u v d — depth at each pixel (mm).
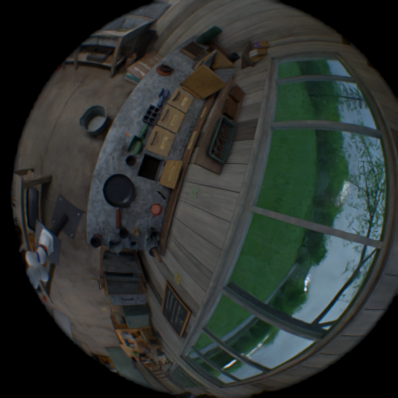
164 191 939
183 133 939
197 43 666
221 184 666
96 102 782
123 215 744
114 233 685
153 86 649
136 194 792
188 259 719
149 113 703
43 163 404
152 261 1110
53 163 558
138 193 801
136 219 817
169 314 735
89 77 478
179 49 606
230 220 576
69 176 796
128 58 616
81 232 977
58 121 427
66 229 786
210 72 607
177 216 903
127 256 1159
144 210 852
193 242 719
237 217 570
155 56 812
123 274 1161
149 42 541
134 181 766
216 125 585
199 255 662
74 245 875
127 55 589
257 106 602
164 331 770
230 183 625
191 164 927
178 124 877
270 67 589
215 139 600
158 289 942
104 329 833
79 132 763
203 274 609
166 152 872
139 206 821
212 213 665
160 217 951
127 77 891
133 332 746
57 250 364
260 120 570
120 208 723
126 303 672
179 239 827
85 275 941
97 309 928
